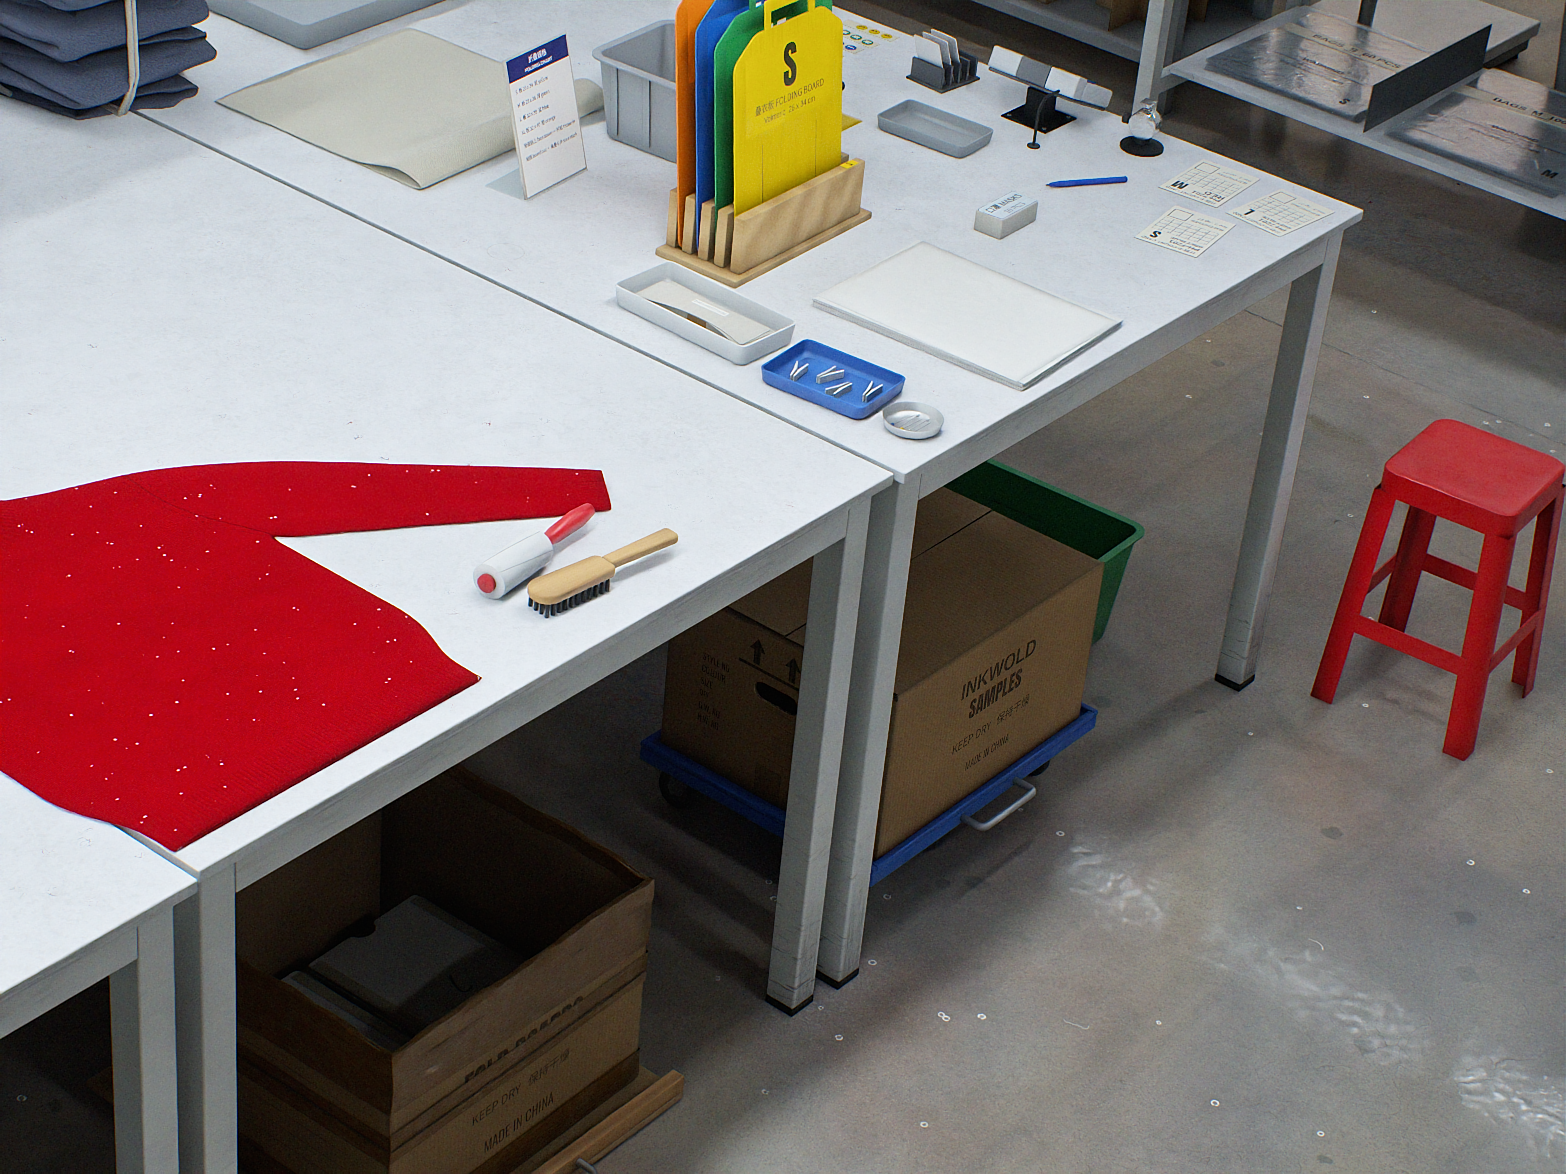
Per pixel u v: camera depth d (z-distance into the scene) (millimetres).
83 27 4715
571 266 4548
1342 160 7335
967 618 4722
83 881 3263
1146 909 4852
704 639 4745
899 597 4288
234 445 4038
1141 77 7120
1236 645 5354
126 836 3333
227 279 4423
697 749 4849
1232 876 4943
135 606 3688
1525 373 6494
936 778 4733
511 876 4395
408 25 5247
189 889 3278
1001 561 4868
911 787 4679
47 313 4294
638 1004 4317
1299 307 5013
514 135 4672
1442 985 4756
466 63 5114
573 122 4782
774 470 4101
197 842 3334
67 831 3331
